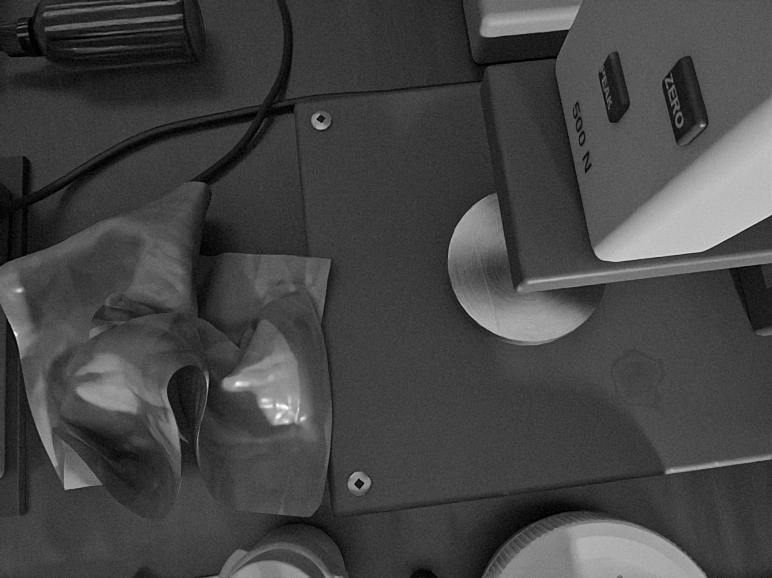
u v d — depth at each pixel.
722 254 0.167
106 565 0.311
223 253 0.324
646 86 0.120
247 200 0.355
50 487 0.319
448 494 0.281
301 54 0.376
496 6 0.329
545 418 0.288
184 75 0.373
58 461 0.312
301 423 0.284
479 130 0.321
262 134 0.364
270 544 0.260
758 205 0.123
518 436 0.286
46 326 0.314
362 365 0.294
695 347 0.296
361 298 0.301
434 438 0.286
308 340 0.284
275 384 0.269
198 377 0.248
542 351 0.295
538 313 0.287
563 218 0.169
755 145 0.093
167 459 0.250
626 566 0.262
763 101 0.086
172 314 0.261
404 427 0.287
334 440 0.286
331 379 0.292
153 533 0.314
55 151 0.362
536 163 0.173
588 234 0.168
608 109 0.134
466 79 0.372
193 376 0.254
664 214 0.125
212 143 0.363
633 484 0.320
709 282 0.303
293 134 0.364
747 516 0.316
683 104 0.104
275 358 0.270
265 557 0.241
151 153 0.362
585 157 0.157
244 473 0.275
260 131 0.365
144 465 0.288
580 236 0.168
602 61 0.140
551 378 0.292
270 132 0.365
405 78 0.373
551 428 0.287
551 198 0.171
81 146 0.363
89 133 0.365
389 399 0.290
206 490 0.319
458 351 0.295
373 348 0.296
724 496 0.318
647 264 0.167
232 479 0.271
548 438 0.286
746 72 0.089
